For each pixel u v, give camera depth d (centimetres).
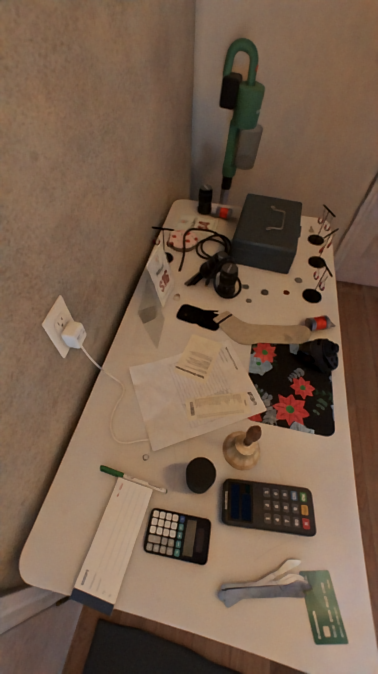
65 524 56.5
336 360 73.3
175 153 115.3
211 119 131.2
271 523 54.6
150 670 97.3
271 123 127.8
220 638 48.5
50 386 56.7
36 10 38.4
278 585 51.5
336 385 73.9
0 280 39.4
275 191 150.4
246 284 92.7
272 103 122.5
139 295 89.5
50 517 57.1
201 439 65.9
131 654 99.0
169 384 73.2
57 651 91.8
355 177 137.9
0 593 53.8
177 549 53.7
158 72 82.2
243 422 68.2
